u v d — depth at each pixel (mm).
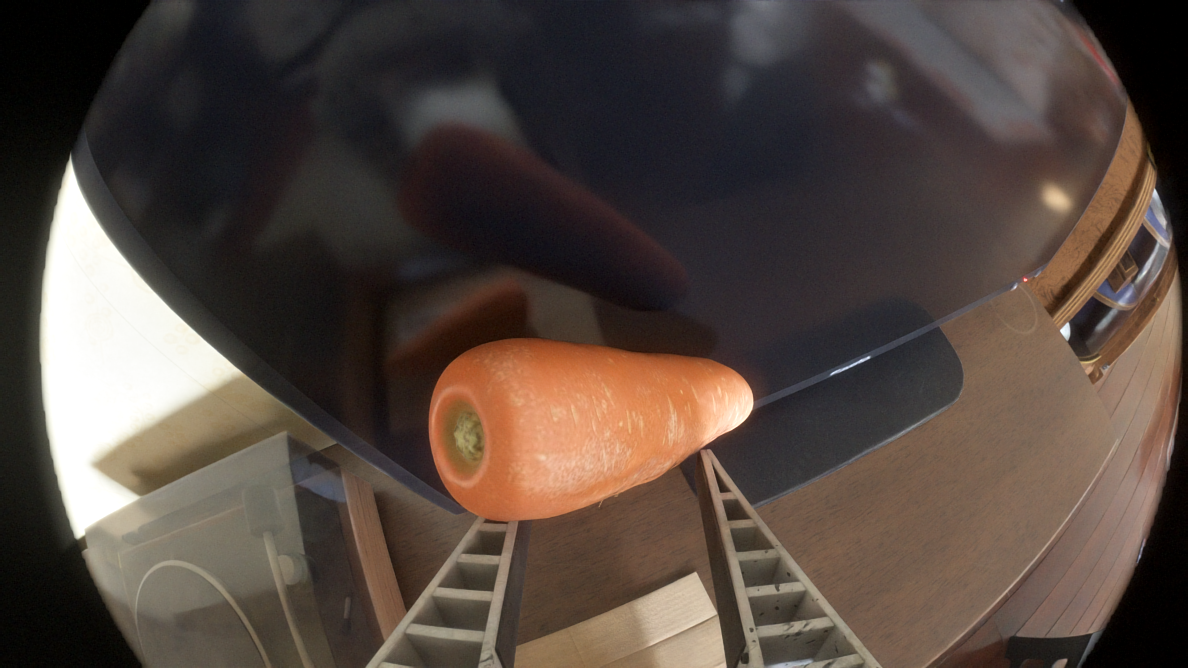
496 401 116
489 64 105
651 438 147
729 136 150
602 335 225
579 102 123
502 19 96
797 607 122
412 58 96
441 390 129
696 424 171
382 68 95
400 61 95
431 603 117
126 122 65
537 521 426
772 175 173
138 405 330
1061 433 415
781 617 124
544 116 123
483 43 100
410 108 107
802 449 430
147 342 292
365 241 134
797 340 315
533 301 187
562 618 380
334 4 77
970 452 422
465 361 126
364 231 131
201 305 124
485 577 133
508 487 115
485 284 170
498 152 128
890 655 334
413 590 394
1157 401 1037
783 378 369
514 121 121
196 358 337
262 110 88
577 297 195
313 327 153
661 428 151
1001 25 129
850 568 382
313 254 130
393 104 104
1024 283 525
